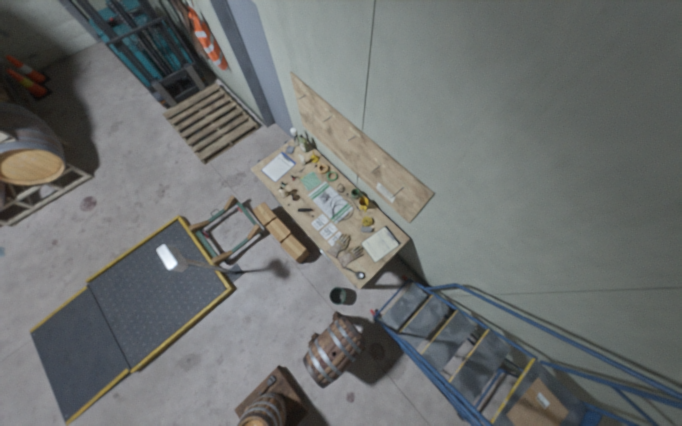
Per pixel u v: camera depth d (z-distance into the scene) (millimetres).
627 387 1128
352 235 2265
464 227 1513
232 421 2452
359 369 2623
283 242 2836
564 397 1557
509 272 1465
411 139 1342
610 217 818
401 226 2297
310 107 2041
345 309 2850
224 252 3102
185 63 3647
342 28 1184
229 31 2508
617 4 522
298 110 2343
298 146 2644
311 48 1495
